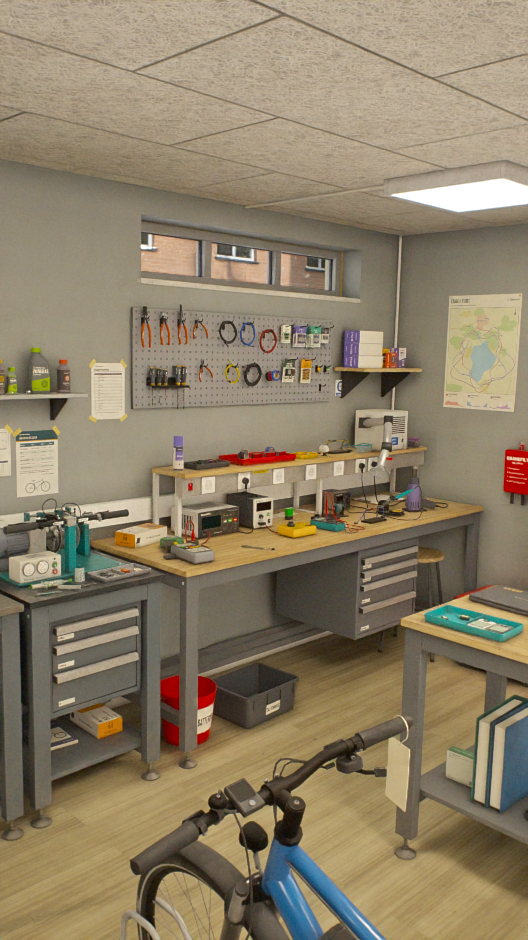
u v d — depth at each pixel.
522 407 4.927
